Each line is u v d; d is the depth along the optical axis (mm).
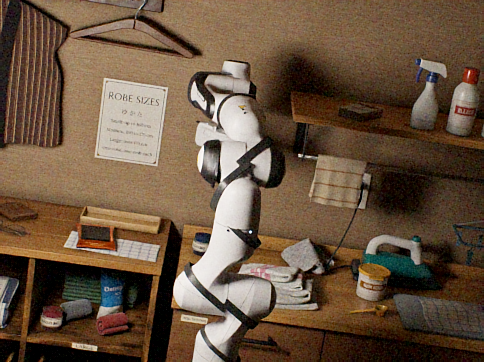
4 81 3426
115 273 3499
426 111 3284
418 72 3265
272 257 3610
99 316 3516
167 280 3724
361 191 3537
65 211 3576
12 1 3376
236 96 2911
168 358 3269
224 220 2717
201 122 3320
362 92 3533
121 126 3564
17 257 3678
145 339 3338
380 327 3223
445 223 3663
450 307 3417
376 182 3621
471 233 3674
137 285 3629
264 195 3635
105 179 3619
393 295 3449
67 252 3261
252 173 2759
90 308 3492
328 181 3353
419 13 3458
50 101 3470
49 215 3521
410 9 3455
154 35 3408
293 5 3451
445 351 3261
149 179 3619
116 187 3627
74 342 3344
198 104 3044
